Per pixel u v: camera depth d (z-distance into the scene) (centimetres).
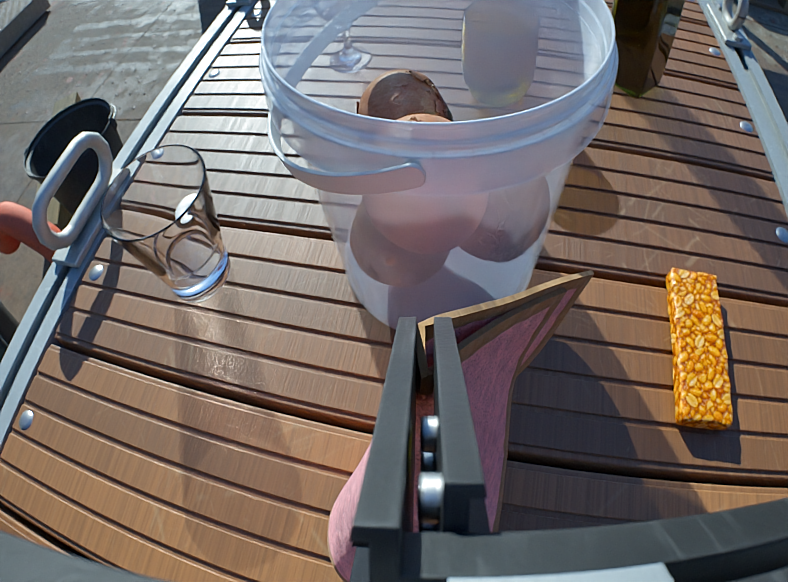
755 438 27.7
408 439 6.3
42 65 203.0
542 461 30.9
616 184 41.3
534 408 31.8
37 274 126.0
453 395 7.1
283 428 32.8
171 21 200.4
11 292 123.6
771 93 46.7
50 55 207.6
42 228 39.0
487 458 19.0
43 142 120.7
